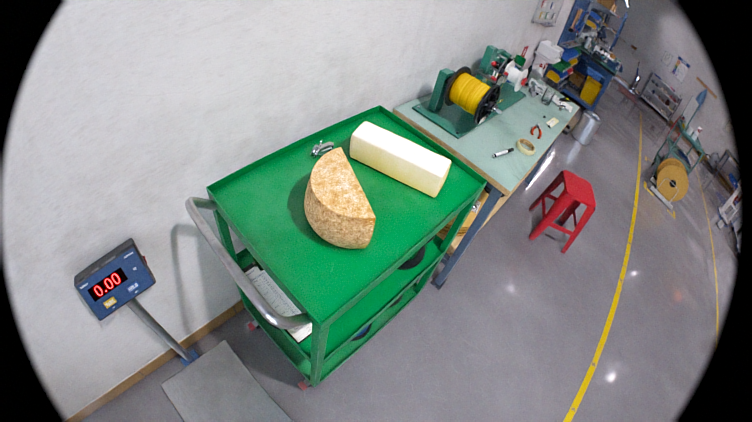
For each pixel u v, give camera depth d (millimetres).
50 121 394
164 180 750
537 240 2140
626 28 5601
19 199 392
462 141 1312
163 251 889
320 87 988
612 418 1305
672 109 5622
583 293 1901
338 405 1298
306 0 717
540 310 1775
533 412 1353
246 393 1173
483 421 1315
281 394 1283
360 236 715
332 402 1303
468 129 1360
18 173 368
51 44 308
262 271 1069
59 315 617
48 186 456
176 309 1102
